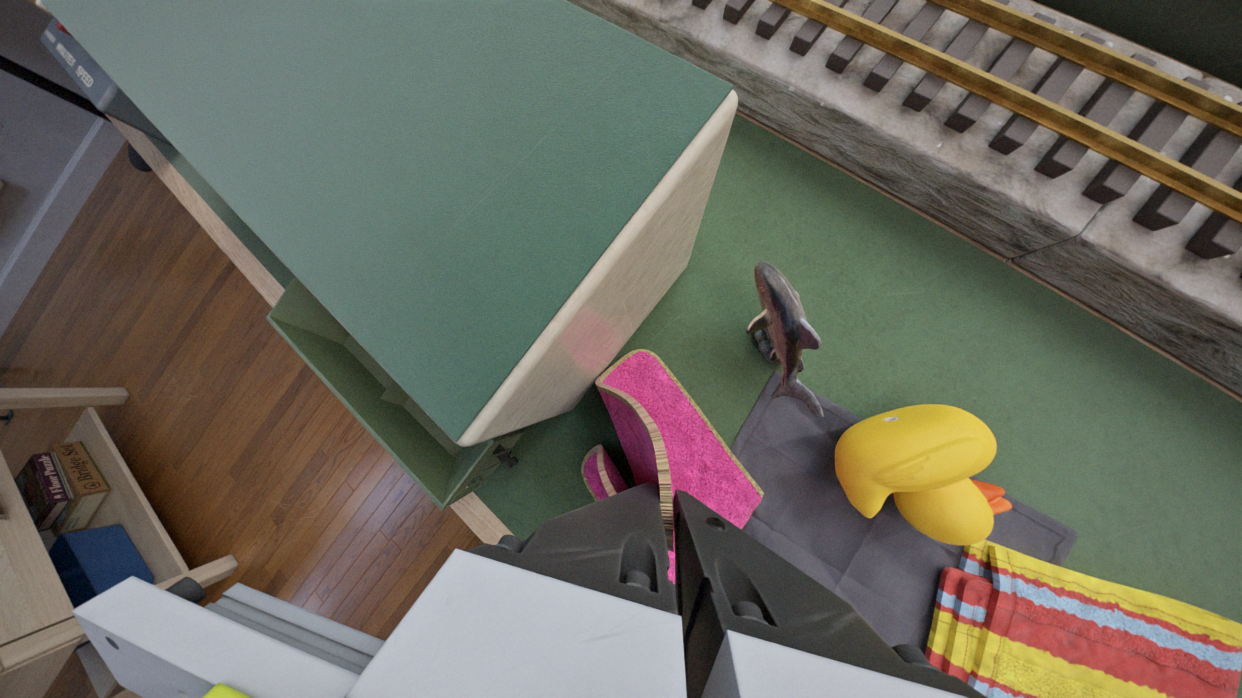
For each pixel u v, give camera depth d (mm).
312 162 135
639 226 109
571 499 260
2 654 663
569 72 114
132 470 1221
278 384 1116
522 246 111
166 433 1202
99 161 1424
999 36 197
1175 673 168
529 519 265
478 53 123
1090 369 202
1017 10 180
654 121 106
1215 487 185
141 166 1375
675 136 104
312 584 1010
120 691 1128
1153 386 195
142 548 1044
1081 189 181
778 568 67
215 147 148
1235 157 167
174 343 1241
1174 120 167
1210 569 181
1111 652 175
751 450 236
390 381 270
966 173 194
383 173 126
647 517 82
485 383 109
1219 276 164
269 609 52
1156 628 173
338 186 130
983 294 218
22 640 692
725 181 261
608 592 50
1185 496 187
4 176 1264
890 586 211
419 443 238
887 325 228
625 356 258
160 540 1031
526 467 270
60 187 1384
